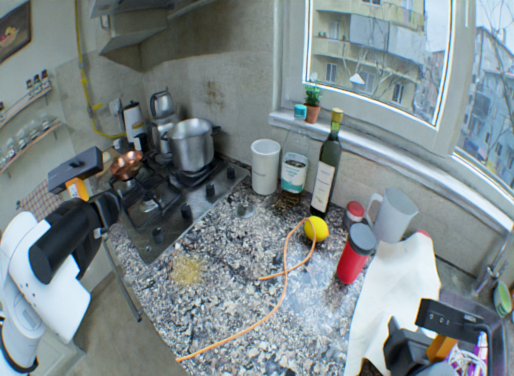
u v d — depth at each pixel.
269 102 0.632
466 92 0.240
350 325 0.329
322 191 0.525
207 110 0.848
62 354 0.538
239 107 0.725
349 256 0.363
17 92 0.351
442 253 0.391
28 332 0.066
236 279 0.433
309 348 0.307
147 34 0.802
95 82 0.843
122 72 0.992
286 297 0.396
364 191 0.537
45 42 0.428
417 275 0.290
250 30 0.549
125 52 0.955
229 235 0.535
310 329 0.337
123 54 0.948
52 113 0.629
